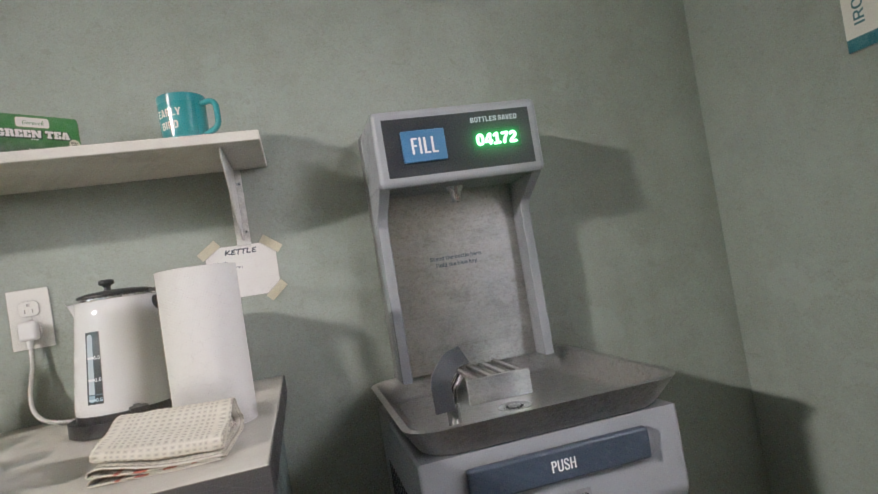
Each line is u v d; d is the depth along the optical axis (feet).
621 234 4.620
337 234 4.090
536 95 4.524
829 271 3.952
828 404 4.126
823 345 4.087
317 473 3.954
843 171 3.749
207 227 3.890
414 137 3.525
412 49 4.310
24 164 3.022
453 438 2.693
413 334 4.006
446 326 4.065
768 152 4.282
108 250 3.741
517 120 3.721
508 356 4.159
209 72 3.958
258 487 1.951
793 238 4.186
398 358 3.821
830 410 4.119
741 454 4.744
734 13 4.399
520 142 3.714
